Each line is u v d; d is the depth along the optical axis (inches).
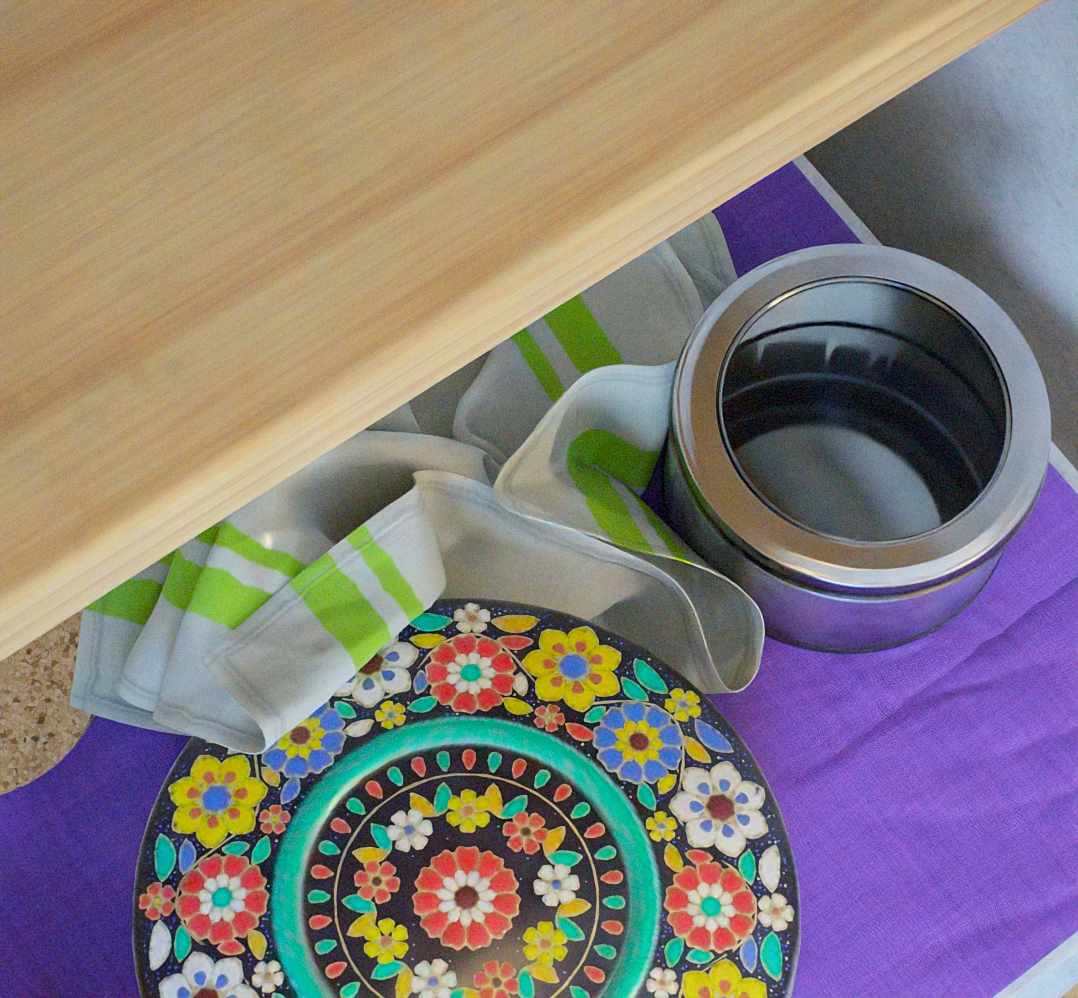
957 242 38.35
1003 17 18.97
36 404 16.85
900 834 32.05
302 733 29.41
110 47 17.99
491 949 28.21
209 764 29.44
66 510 16.55
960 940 31.52
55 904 31.37
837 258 32.41
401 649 29.99
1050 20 32.39
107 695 32.22
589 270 17.92
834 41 18.16
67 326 17.09
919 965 31.38
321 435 17.30
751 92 17.97
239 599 30.26
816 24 18.22
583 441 33.54
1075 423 38.35
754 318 32.01
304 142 17.70
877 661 32.97
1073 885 31.83
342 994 28.05
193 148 17.66
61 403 16.86
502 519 31.59
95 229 17.39
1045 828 32.12
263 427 16.83
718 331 31.94
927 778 32.35
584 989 28.15
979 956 31.44
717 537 31.64
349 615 29.85
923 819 32.13
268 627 30.00
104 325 17.10
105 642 32.50
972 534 30.93
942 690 32.82
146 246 17.34
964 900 31.72
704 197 18.16
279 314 17.16
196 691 30.04
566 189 17.61
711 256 35.04
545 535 31.30
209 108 17.80
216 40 18.03
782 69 18.05
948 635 33.14
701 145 17.78
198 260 17.31
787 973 28.76
